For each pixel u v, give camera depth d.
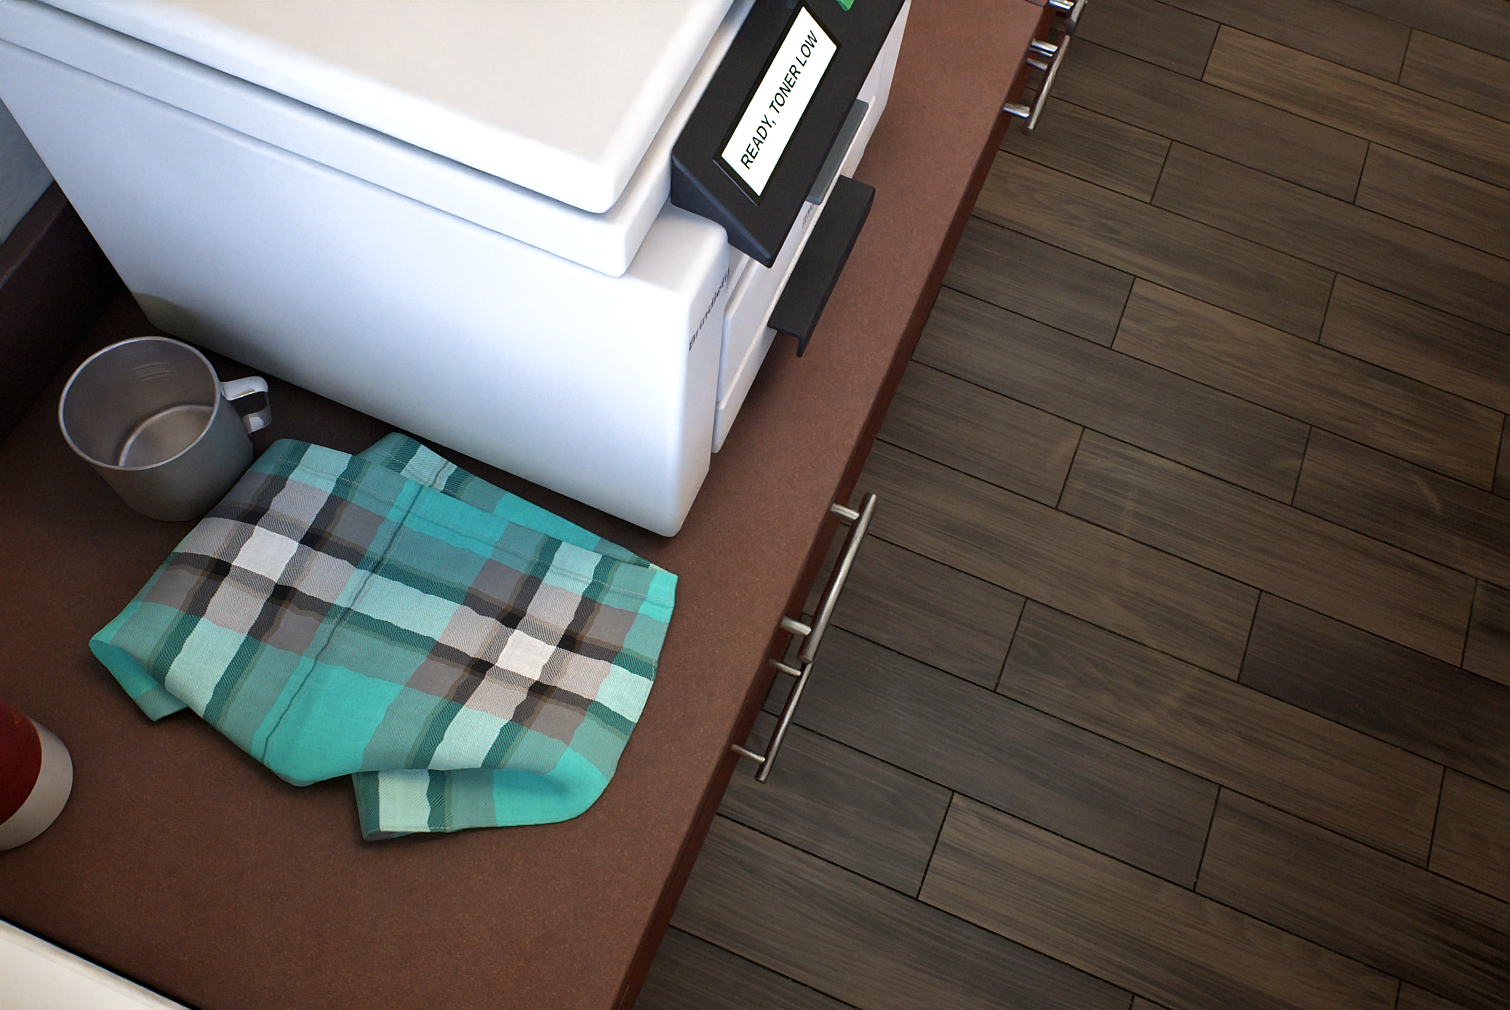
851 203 0.819
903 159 0.931
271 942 0.681
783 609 0.781
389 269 0.619
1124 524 1.829
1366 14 2.286
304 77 0.508
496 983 0.680
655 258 0.555
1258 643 1.766
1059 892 1.608
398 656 0.728
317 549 0.757
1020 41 0.987
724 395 0.735
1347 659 1.766
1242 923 1.607
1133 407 1.911
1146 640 1.757
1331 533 1.846
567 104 0.504
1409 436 1.923
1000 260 2.007
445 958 0.684
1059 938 1.584
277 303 0.707
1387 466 1.899
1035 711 1.704
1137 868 1.629
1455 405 1.952
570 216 0.520
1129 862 1.629
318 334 0.722
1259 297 2.011
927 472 1.842
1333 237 2.071
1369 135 2.167
